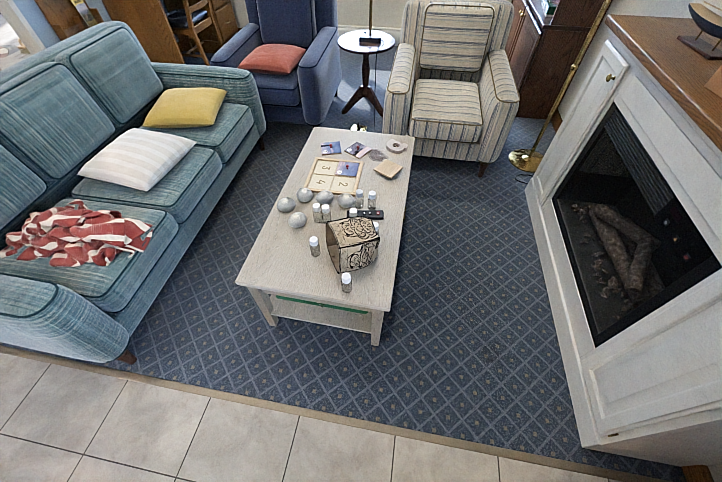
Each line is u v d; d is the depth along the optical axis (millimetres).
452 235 1928
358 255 1138
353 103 2781
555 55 2367
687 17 1463
